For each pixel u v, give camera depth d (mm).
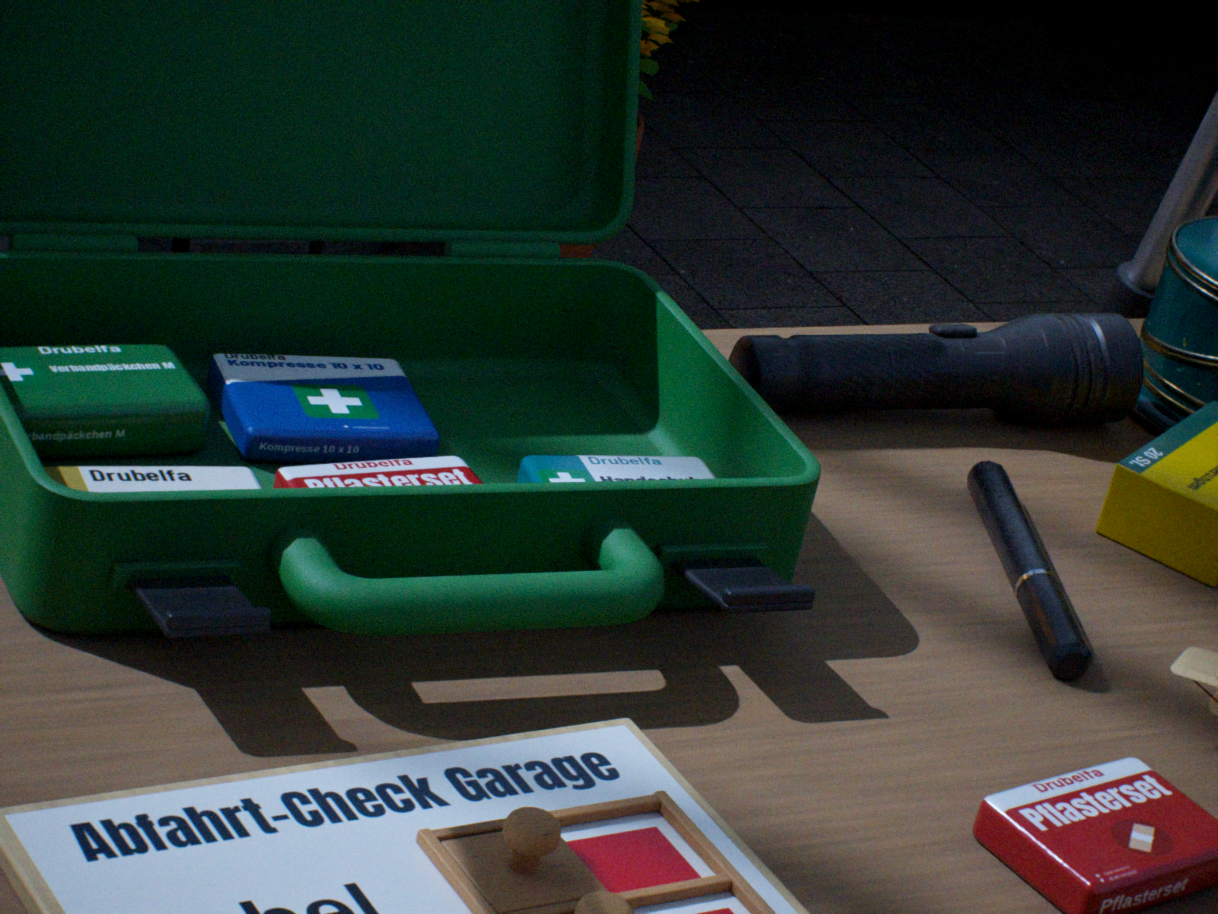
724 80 3791
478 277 1122
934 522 1122
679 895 860
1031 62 4108
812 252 3356
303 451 1043
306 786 873
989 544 1116
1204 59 4279
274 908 820
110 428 1014
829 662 1015
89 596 924
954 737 989
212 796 859
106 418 1012
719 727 964
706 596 981
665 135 3580
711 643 1010
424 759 898
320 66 1117
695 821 899
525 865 849
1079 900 902
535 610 940
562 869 857
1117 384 1201
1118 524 1135
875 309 3250
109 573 923
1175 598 1108
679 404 1112
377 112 1129
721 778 938
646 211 3360
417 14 1131
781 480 1012
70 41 1075
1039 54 4146
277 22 1107
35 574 922
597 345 1157
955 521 1126
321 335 1108
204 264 1074
